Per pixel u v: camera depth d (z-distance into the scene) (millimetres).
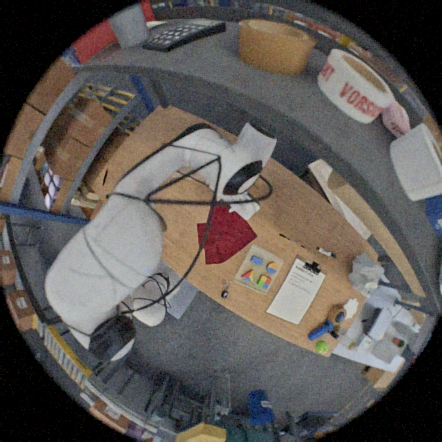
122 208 146
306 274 627
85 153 632
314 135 118
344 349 666
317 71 135
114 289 124
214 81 125
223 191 266
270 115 132
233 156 237
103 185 670
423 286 111
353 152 116
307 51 92
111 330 137
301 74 131
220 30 143
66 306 87
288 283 622
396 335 646
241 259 639
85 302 100
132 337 171
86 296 101
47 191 654
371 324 646
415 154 79
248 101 130
